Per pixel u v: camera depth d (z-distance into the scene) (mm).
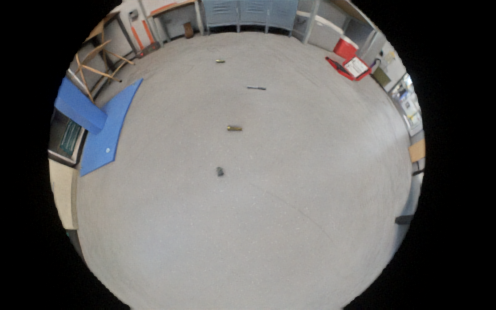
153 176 227
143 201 203
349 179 211
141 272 116
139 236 166
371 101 377
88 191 187
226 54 440
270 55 440
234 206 206
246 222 194
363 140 256
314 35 568
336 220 176
